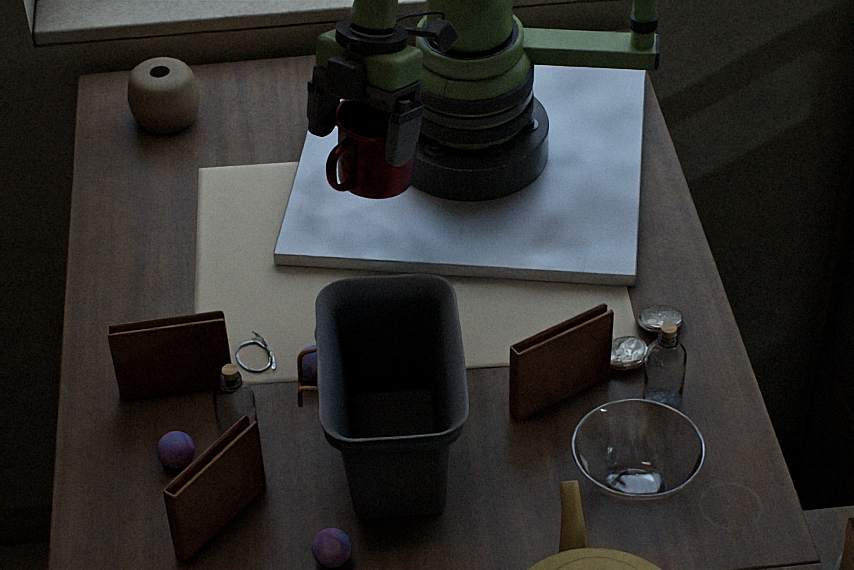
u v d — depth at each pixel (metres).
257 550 1.600
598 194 1.942
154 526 1.624
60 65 2.176
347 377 1.717
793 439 2.830
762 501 1.632
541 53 1.908
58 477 1.671
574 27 2.227
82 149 2.050
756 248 2.530
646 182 1.984
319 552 1.563
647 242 1.907
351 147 1.722
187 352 1.710
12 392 2.553
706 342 1.790
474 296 1.847
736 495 1.638
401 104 1.669
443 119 1.890
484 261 1.862
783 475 1.655
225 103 2.112
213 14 2.162
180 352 1.708
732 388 1.741
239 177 2.005
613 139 2.015
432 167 1.917
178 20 2.156
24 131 2.238
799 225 2.509
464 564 1.584
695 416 1.714
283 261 1.884
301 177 1.974
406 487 1.590
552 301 1.840
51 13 2.171
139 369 1.715
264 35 2.181
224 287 1.866
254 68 2.164
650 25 1.875
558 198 1.938
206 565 1.589
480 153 1.927
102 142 2.059
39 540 2.784
